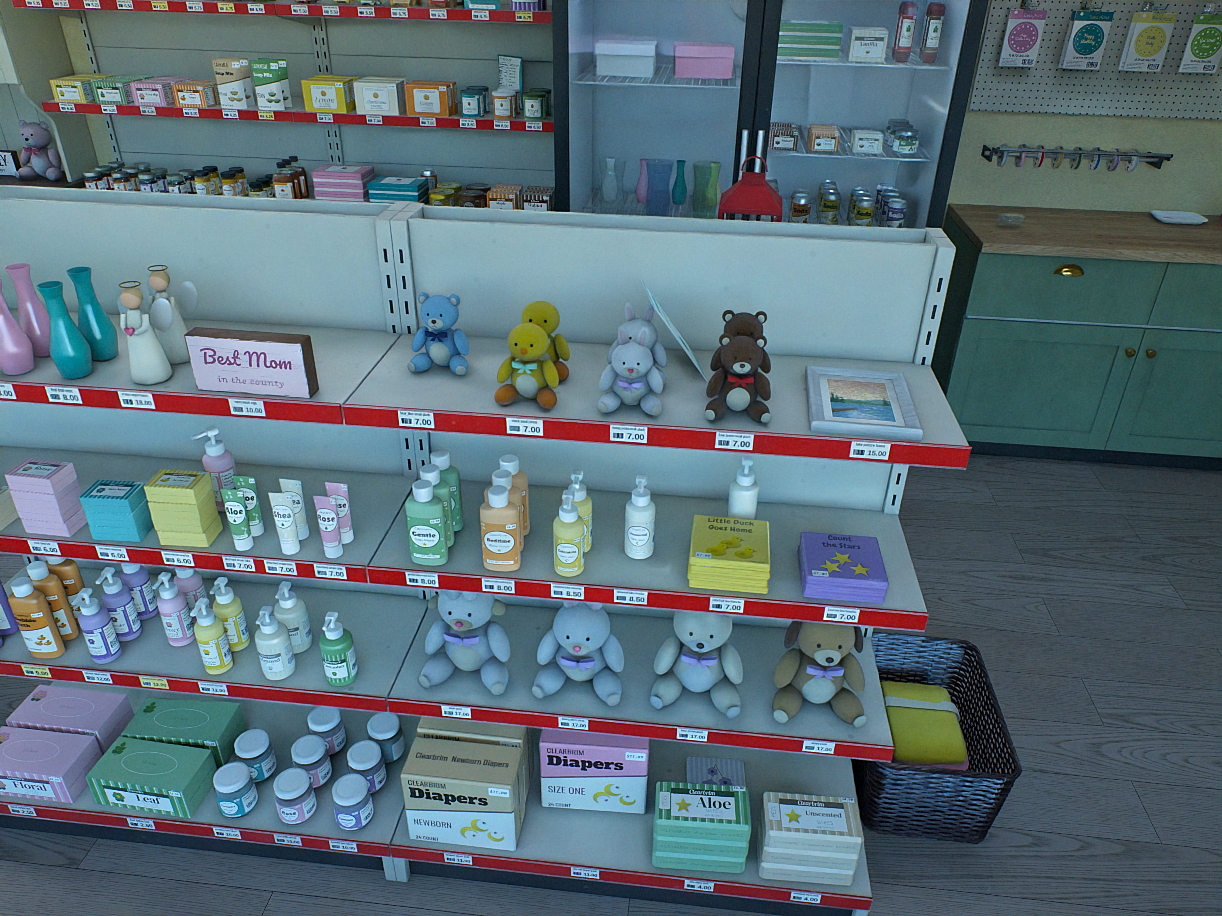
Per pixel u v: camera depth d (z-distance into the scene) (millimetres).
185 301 1546
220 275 1694
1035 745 2298
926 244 1525
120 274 1716
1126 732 2342
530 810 1932
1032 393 3401
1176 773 2228
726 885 1792
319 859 1945
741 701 1779
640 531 1600
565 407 1444
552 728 1753
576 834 1883
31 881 1915
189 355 1441
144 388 1475
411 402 1449
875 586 1519
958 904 1911
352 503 1780
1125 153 3251
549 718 1740
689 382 1536
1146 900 1927
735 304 1612
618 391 1422
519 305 1658
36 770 1896
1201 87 3271
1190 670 2550
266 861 1968
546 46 3414
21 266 1526
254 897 1893
